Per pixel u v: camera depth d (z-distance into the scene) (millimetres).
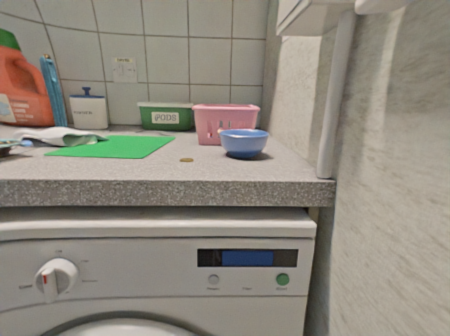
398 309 253
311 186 365
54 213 382
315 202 373
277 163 456
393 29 265
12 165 406
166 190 359
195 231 360
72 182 351
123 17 868
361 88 310
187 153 520
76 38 883
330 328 389
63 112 681
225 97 954
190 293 389
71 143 564
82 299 391
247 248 369
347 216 338
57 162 429
